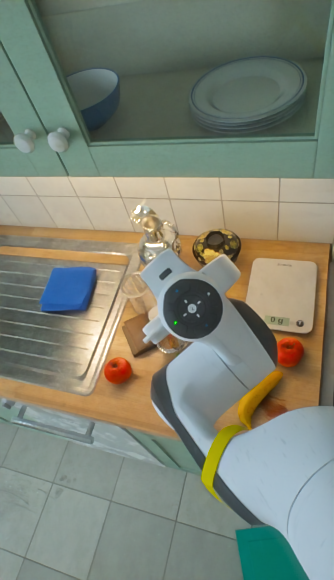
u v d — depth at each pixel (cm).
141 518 161.1
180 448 119.5
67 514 168.4
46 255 129.3
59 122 58.8
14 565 162.1
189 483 164.3
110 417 93.3
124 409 93.6
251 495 30.3
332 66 42.3
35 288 122.7
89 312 112.6
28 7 45.9
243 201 102.1
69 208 124.5
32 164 68.3
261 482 29.1
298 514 24.7
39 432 180.4
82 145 61.5
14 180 119.9
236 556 146.8
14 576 159.9
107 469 175.1
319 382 86.8
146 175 63.3
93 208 121.2
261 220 106.2
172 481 166.3
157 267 58.6
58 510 170.1
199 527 154.7
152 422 90.4
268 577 77.7
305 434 27.9
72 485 174.6
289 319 94.9
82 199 119.0
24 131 62.0
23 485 179.6
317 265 103.7
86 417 96.3
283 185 94.2
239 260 110.4
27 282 124.9
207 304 43.3
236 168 57.3
